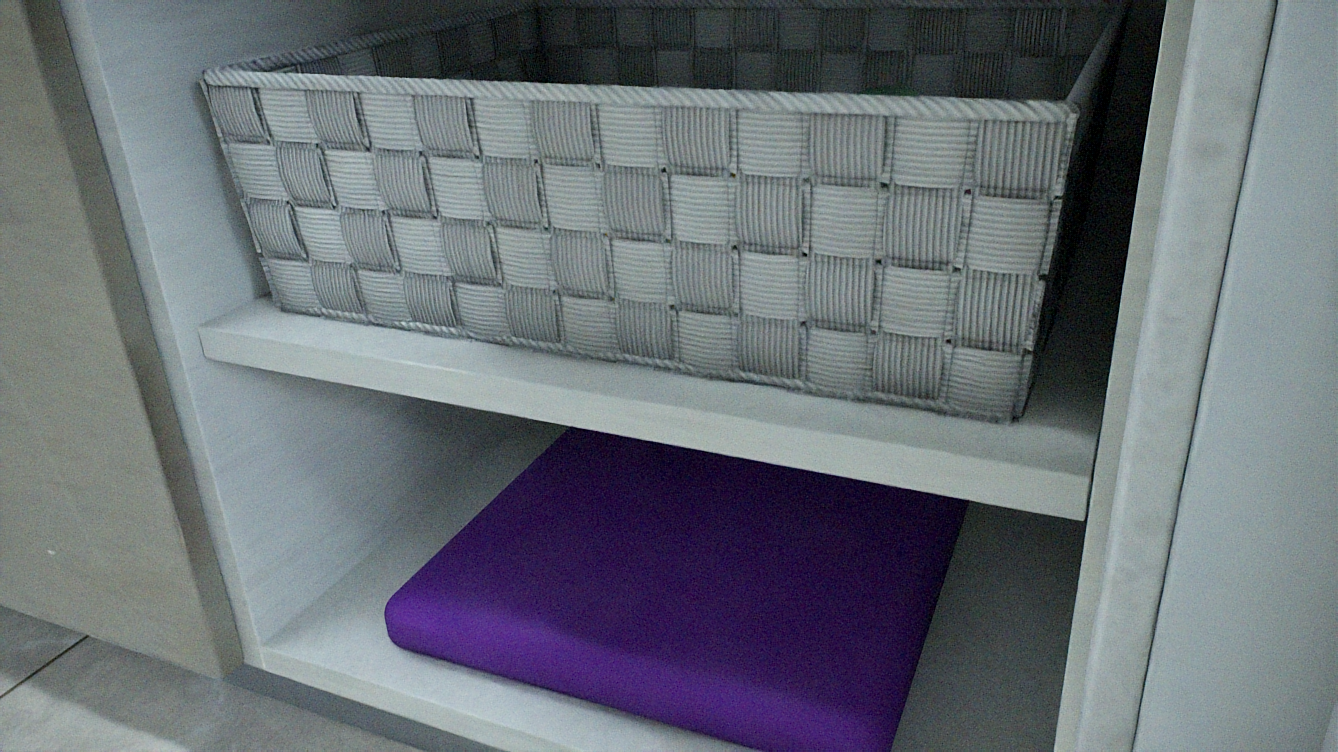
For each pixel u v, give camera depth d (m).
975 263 0.364
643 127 0.393
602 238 0.425
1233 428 0.201
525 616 0.545
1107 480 0.338
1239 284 0.190
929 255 0.370
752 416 0.403
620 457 0.686
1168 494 0.218
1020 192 0.347
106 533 0.570
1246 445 0.201
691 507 0.627
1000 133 0.340
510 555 0.594
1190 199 0.193
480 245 0.453
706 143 0.385
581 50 0.716
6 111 0.460
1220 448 0.204
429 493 0.717
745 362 0.425
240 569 0.568
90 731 0.686
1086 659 0.368
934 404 0.397
